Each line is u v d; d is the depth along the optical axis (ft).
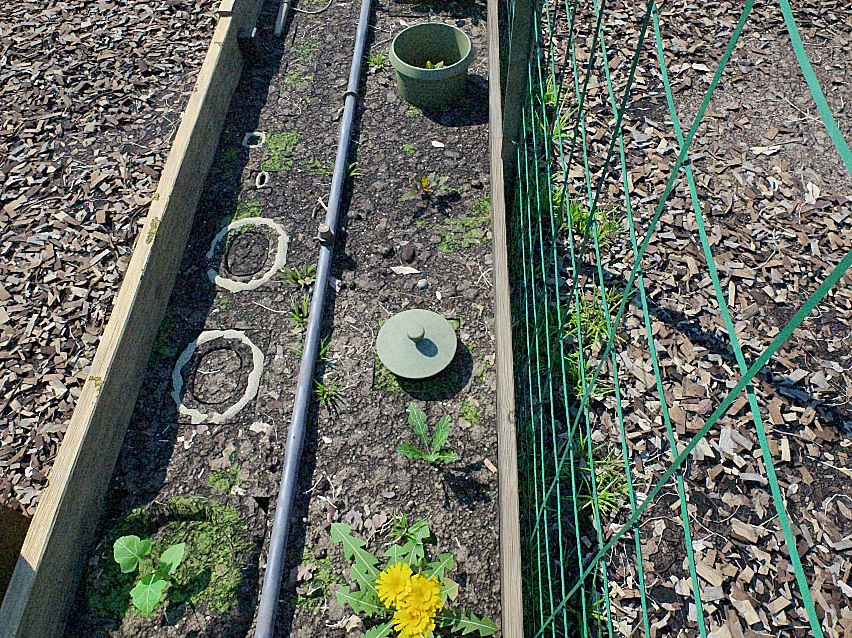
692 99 4.441
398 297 3.155
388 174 3.629
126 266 3.742
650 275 3.594
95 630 2.284
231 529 2.472
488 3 4.263
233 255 3.343
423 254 3.308
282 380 2.913
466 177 3.612
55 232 3.914
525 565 2.764
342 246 3.359
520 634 2.157
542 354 3.364
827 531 2.833
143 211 3.970
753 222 3.784
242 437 2.770
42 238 3.858
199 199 3.558
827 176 3.999
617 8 5.043
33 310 3.587
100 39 5.002
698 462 3.025
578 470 2.968
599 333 3.356
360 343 3.014
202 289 3.218
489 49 3.978
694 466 3.015
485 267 3.247
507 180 3.550
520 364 3.311
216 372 2.969
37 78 4.747
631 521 1.035
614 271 3.600
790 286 3.560
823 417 3.104
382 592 2.014
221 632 2.312
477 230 3.390
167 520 2.563
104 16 5.204
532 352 3.302
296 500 2.621
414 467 2.665
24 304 3.582
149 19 5.103
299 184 3.611
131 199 4.004
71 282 3.674
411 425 2.776
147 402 2.865
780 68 4.595
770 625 2.632
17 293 3.672
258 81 4.141
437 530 2.541
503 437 2.546
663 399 0.902
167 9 5.207
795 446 3.058
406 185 3.571
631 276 1.036
